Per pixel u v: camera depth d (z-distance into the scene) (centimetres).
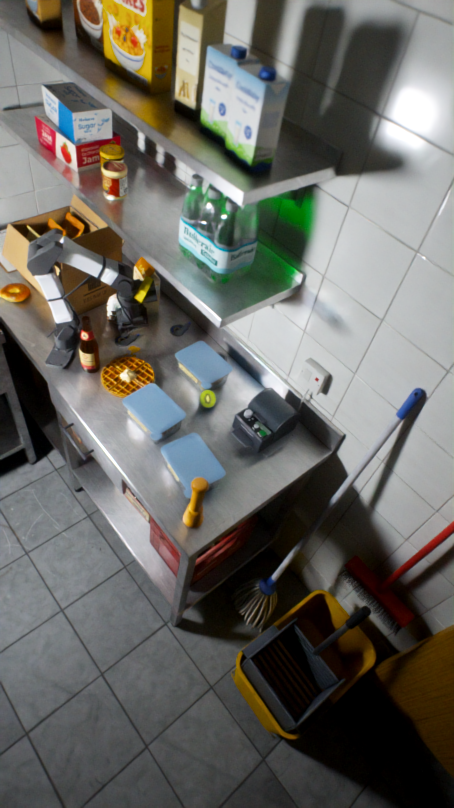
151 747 176.0
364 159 106.3
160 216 148.1
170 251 137.6
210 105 104.7
